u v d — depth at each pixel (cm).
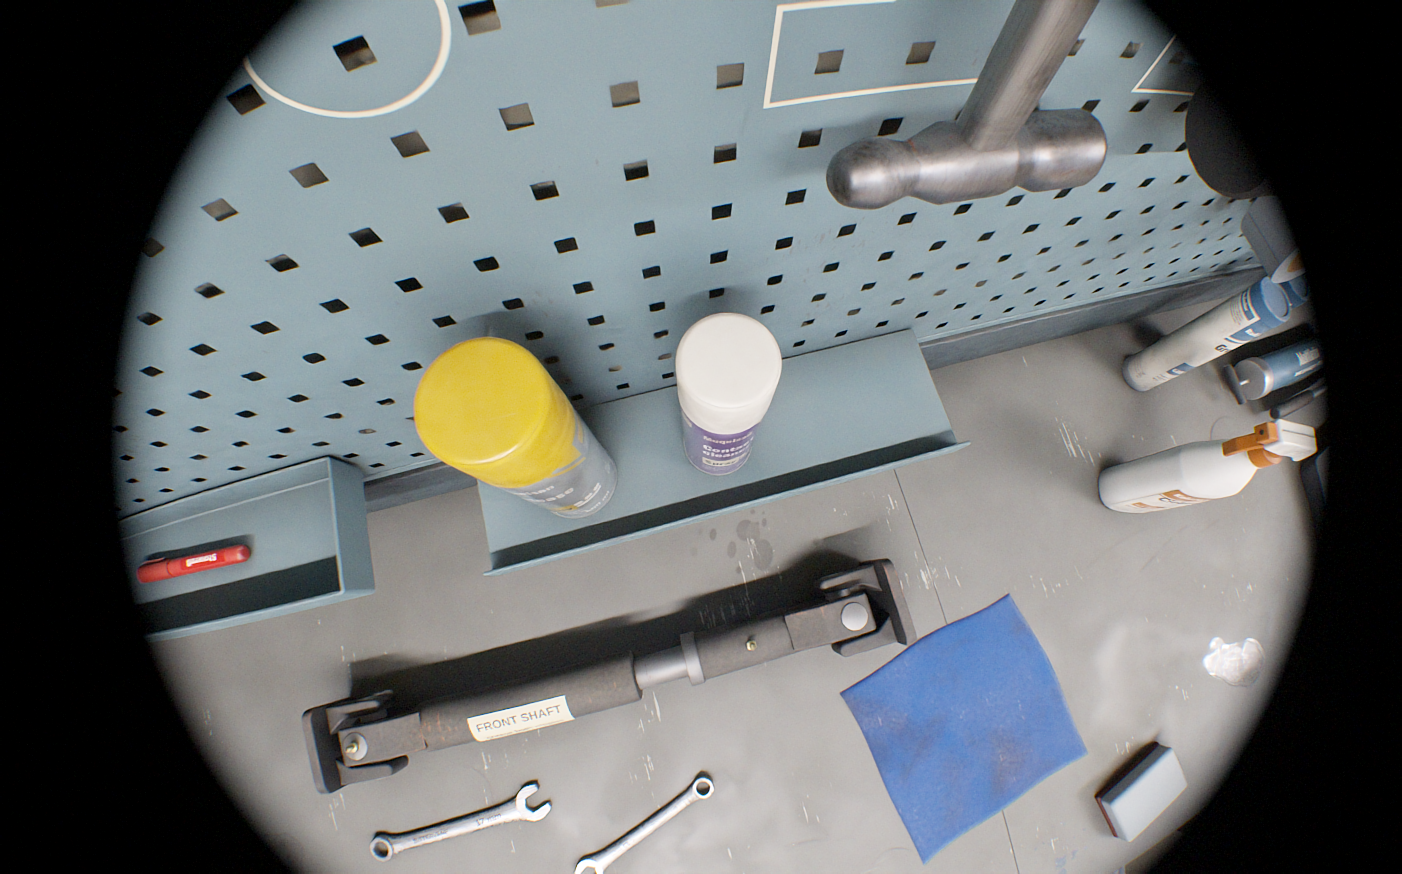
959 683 58.0
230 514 41.0
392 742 47.1
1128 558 62.4
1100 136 16.7
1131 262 46.0
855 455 44.2
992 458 65.0
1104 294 53.4
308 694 54.8
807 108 20.2
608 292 29.2
